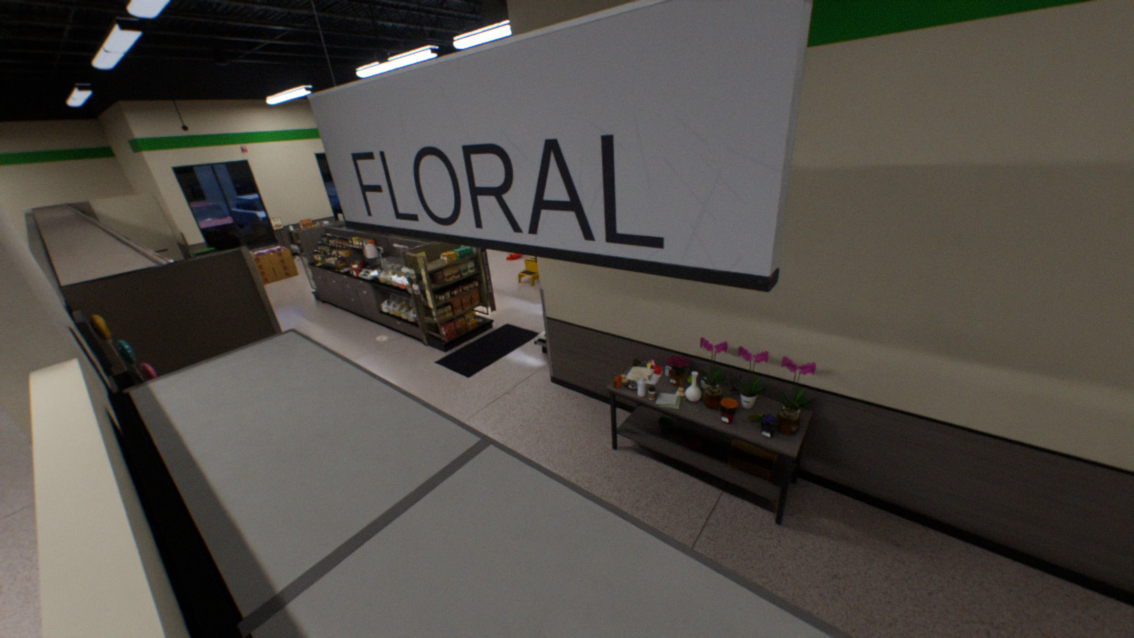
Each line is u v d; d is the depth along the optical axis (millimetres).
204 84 10735
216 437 1279
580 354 4832
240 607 790
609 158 1124
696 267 1081
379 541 896
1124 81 1891
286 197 12635
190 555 903
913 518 3184
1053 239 2206
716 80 895
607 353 4555
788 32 789
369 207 2036
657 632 693
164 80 9480
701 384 3725
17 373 1490
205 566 876
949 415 2793
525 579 794
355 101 1771
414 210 1802
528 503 955
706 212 1015
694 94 932
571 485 992
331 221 13757
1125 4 1818
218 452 1213
